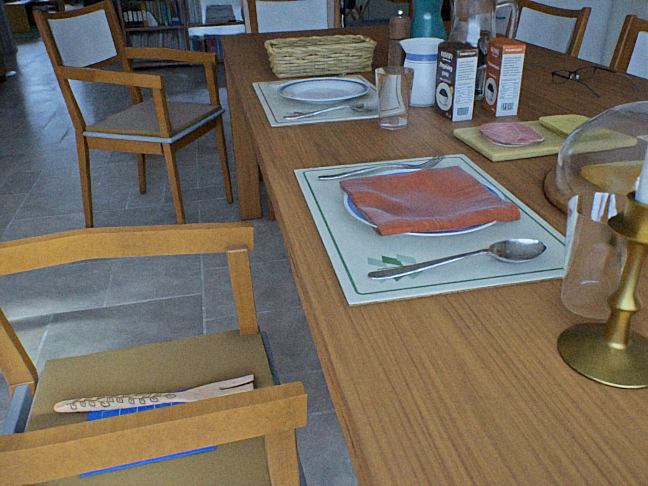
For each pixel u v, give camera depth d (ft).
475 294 1.979
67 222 8.444
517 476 1.318
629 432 1.423
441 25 4.535
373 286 2.012
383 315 1.886
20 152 11.334
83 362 3.247
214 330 6.023
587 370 1.602
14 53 21.552
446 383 1.595
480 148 3.190
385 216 2.270
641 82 4.556
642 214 1.429
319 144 3.437
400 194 2.614
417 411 1.505
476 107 4.053
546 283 2.028
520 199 2.660
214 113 8.000
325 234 2.370
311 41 5.425
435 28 4.502
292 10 8.573
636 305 1.557
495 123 3.456
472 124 3.703
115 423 1.847
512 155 3.093
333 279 2.091
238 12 31.210
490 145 3.195
